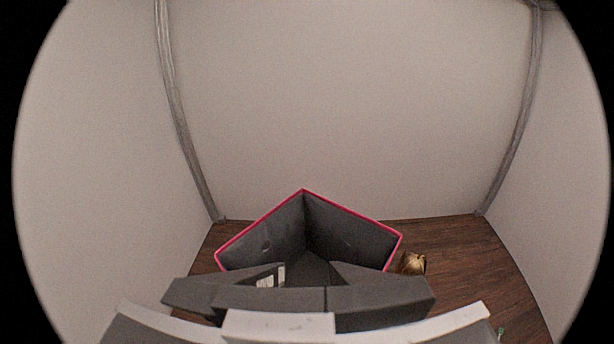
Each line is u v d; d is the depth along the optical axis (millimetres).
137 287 327
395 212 736
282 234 490
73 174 196
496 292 410
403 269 447
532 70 347
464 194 679
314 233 558
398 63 442
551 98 308
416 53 420
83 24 137
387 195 688
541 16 215
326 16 387
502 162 579
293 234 535
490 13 303
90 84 209
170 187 512
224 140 585
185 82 477
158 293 395
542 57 293
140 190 389
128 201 346
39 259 94
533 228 415
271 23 398
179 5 344
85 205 223
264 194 702
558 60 229
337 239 505
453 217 735
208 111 531
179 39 403
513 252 498
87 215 225
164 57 403
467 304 413
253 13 381
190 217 611
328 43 426
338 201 709
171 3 336
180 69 453
